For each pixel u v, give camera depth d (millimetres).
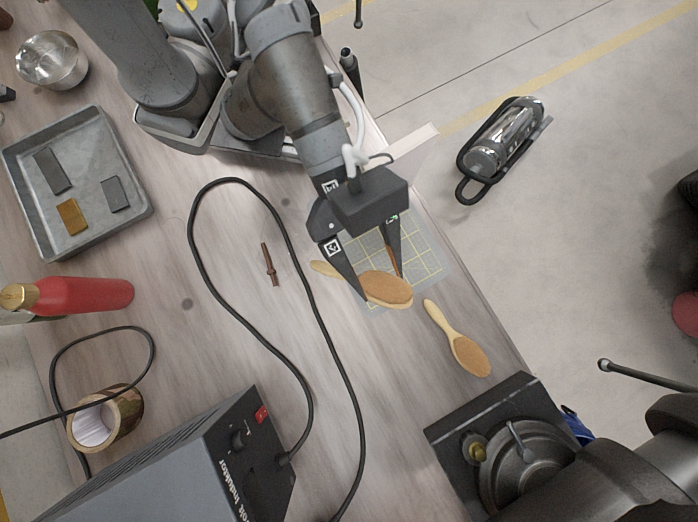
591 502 304
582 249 1407
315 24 587
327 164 258
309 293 511
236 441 348
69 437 435
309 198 552
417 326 508
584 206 1446
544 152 1499
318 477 467
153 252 536
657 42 1612
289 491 414
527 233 1423
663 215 1434
